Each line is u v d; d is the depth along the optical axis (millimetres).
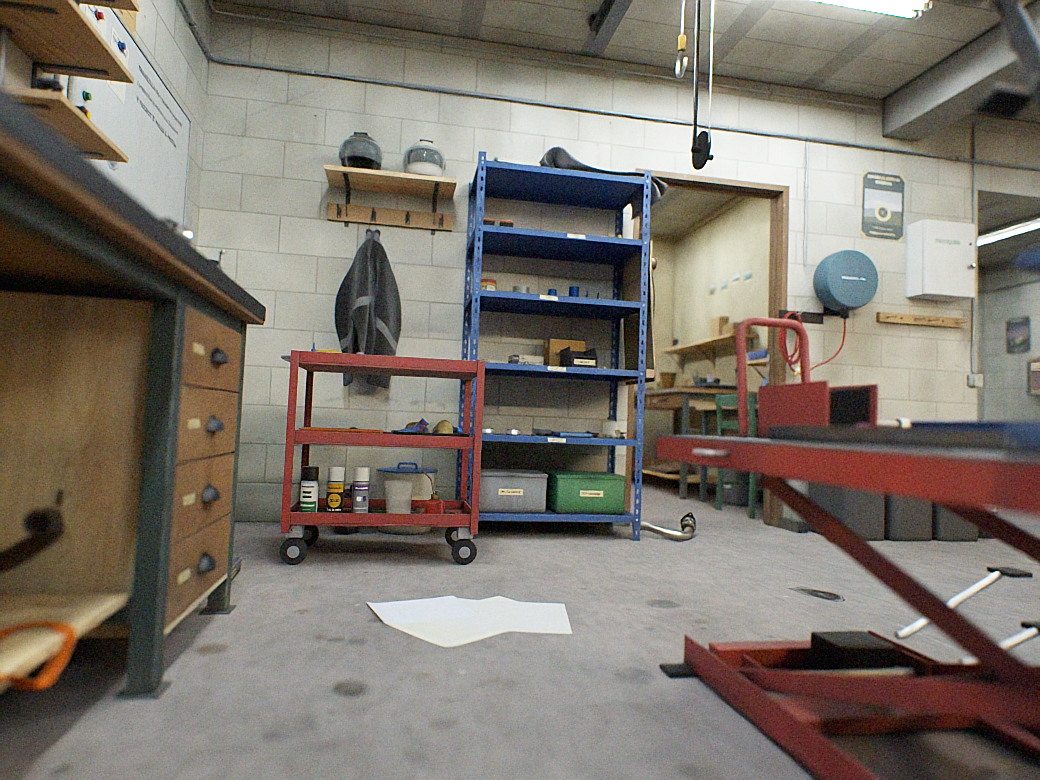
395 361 2494
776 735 1162
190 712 1212
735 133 3926
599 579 2390
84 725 1146
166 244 1112
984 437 997
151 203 2684
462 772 1043
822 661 1488
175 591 1383
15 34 1695
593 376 3687
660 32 3510
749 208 5692
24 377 1302
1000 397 7676
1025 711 741
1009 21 1036
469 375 2705
